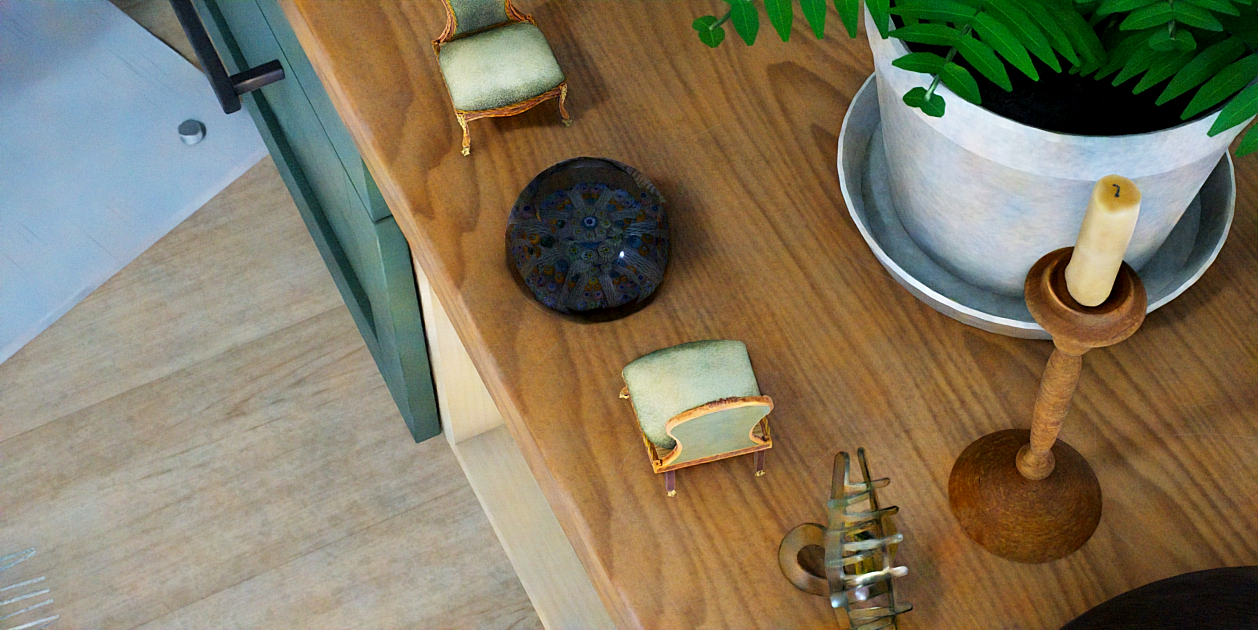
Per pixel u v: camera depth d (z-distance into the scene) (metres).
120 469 1.380
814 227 0.847
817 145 0.873
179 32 1.615
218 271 1.477
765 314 0.821
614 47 0.906
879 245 0.816
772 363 0.808
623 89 0.892
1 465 1.382
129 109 1.552
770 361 0.808
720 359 0.771
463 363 1.222
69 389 1.418
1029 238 0.769
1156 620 0.693
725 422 0.726
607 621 1.216
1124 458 0.782
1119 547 0.759
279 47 1.191
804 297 0.826
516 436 0.820
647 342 0.814
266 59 1.327
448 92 0.865
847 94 0.890
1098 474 0.777
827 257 0.838
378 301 1.212
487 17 0.875
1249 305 0.823
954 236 0.794
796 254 0.839
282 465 1.382
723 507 0.770
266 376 1.424
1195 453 0.783
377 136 0.877
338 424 1.401
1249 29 0.656
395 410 1.407
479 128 0.879
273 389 1.418
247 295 1.465
